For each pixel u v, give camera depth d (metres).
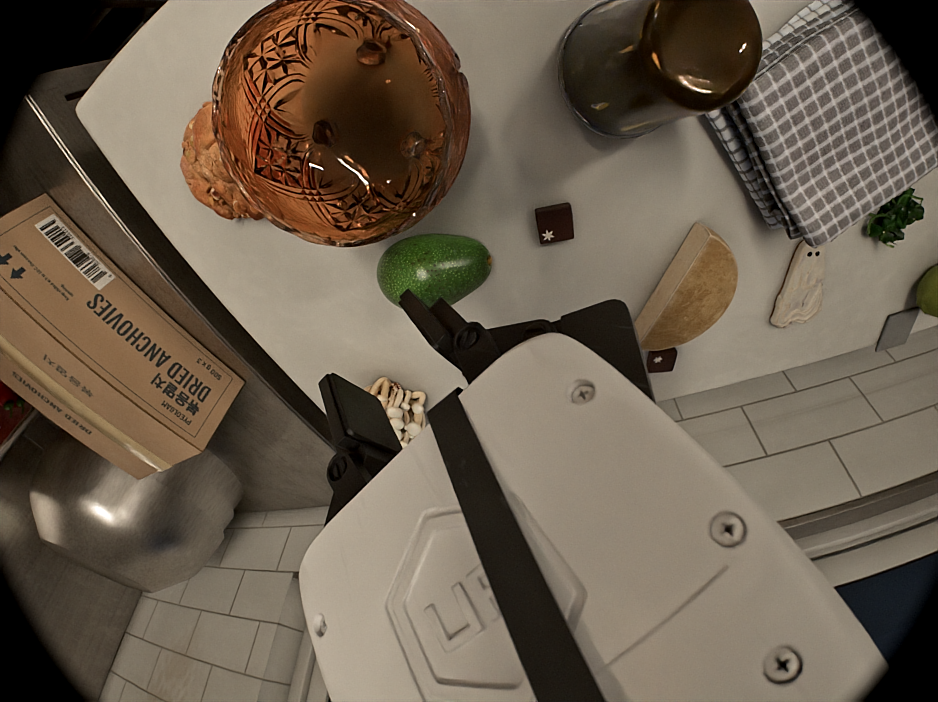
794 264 0.312
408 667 0.061
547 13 0.211
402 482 0.084
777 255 0.317
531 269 0.350
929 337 0.461
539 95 0.249
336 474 0.121
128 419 0.364
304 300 0.387
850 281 0.325
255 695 0.483
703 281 0.313
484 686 0.053
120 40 0.534
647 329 0.357
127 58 0.219
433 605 0.065
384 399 0.424
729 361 0.414
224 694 0.495
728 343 0.395
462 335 0.122
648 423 0.063
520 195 0.303
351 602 0.075
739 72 0.133
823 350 0.392
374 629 0.069
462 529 0.071
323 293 0.380
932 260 0.291
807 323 0.367
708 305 0.330
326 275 0.365
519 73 0.240
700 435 0.551
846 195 0.209
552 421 0.072
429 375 0.455
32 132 0.247
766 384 0.560
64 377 0.322
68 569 0.595
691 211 0.299
